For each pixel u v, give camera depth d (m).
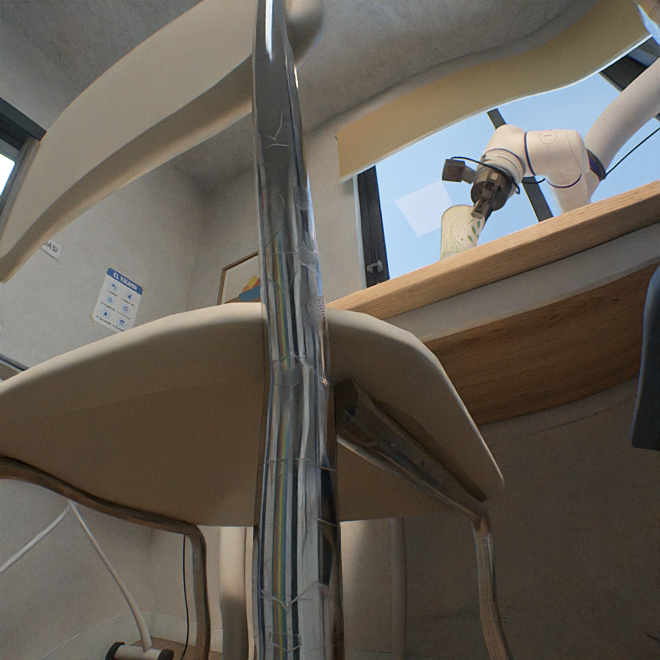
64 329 1.648
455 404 0.178
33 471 0.311
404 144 1.781
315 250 0.130
